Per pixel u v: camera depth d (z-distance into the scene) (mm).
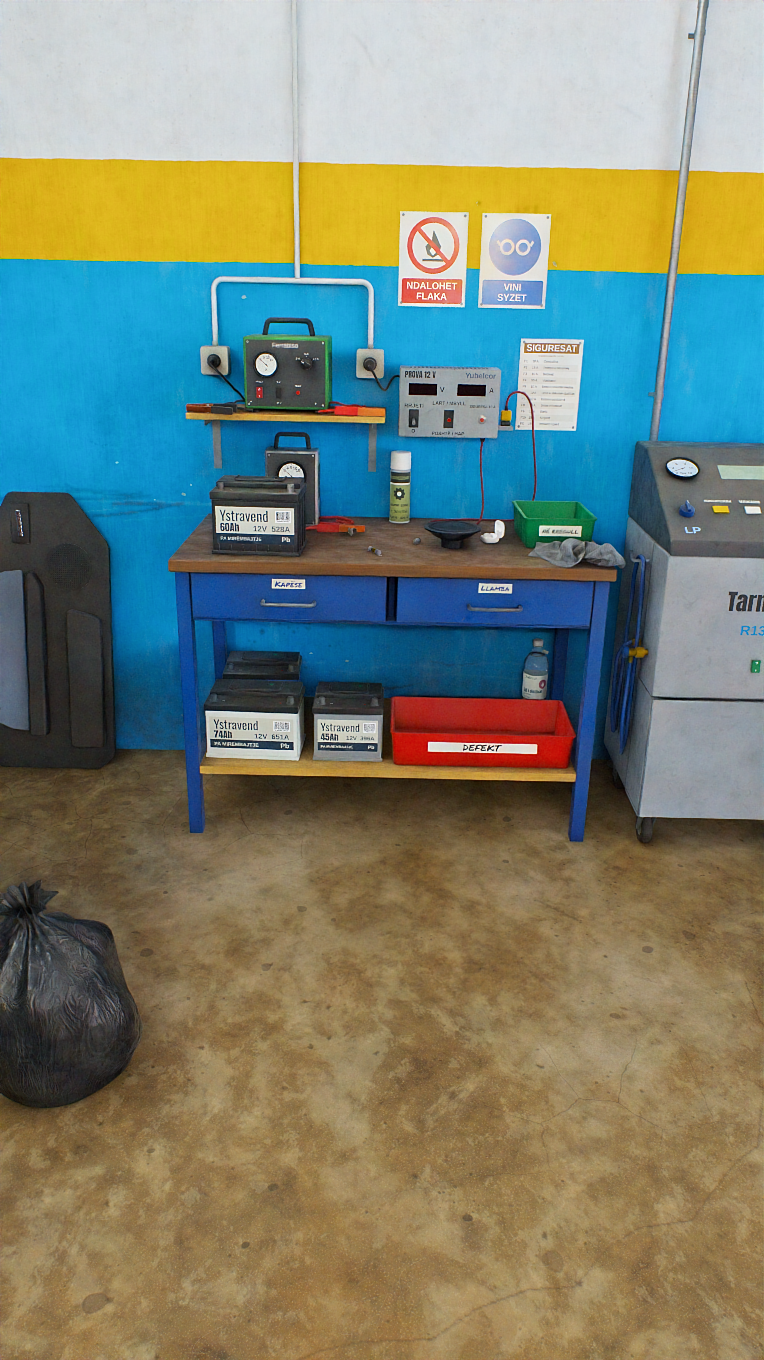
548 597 2679
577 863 2844
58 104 2784
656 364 3013
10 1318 1559
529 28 2705
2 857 2816
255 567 2636
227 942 2468
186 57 2740
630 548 2987
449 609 2694
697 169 2823
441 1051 2127
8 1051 1888
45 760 3333
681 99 2761
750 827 3057
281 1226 1721
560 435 3092
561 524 2794
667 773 2782
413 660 3364
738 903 2670
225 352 2968
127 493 3173
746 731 2734
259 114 2787
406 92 2763
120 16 2707
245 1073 2056
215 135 2807
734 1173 1844
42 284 2953
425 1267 1654
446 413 2962
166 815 3058
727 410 3059
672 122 2782
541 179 2837
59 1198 1766
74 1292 1601
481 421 2961
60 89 2771
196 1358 1506
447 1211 1756
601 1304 1599
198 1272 1638
